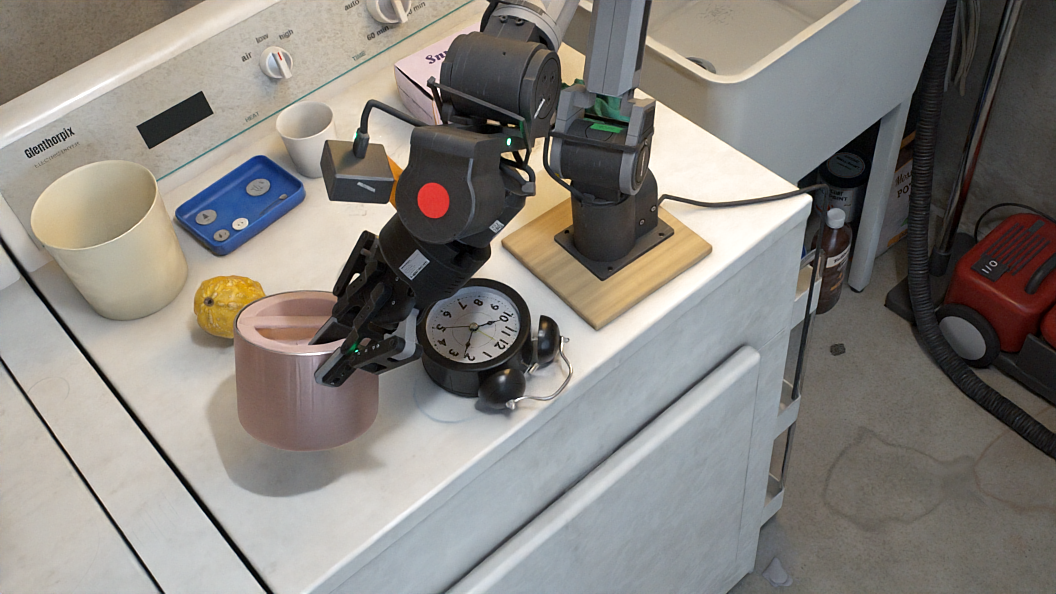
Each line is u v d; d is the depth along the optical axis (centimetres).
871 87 168.9
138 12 141.8
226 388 106.4
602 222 106.1
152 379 107.9
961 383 204.6
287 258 117.0
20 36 133.1
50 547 96.6
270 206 121.9
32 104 115.4
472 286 105.3
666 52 143.5
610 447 117.6
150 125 121.8
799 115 157.2
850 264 229.4
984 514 190.2
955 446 199.3
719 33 195.1
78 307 115.1
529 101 73.5
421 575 104.8
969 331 203.4
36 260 119.0
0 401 107.7
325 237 118.5
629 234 109.1
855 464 198.8
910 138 214.9
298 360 85.5
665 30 197.0
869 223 208.2
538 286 111.3
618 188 102.0
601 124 102.3
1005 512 190.1
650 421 121.0
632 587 138.6
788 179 168.5
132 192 114.2
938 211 235.4
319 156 122.2
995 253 202.0
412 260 78.6
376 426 101.9
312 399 87.3
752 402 130.5
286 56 126.9
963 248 225.1
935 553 186.4
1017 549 185.5
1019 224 206.0
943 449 199.1
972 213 228.1
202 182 126.1
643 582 140.4
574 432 109.8
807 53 147.0
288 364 85.7
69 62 139.2
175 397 106.2
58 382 108.8
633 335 106.2
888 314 220.1
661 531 134.3
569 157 101.7
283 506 97.3
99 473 101.3
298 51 129.5
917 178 197.5
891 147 192.3
